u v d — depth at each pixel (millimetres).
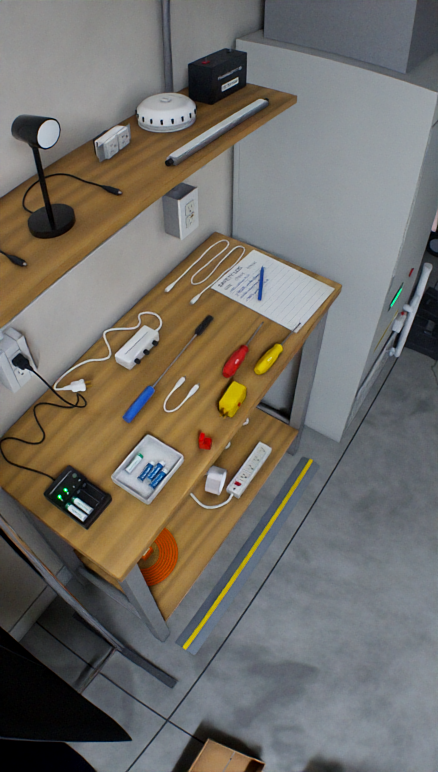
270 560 1903
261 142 1432
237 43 1235
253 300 1451
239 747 1470
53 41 789
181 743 1475
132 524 1054
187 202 1336
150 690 1592
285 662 1664
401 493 2070
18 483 1102
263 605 1795
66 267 774
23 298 721
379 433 2248
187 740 1483
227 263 1550
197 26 1091
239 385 1224
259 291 1459
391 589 1823
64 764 848
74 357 1315
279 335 1377
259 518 2008
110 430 1193
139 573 1137
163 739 1481
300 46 1198
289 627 1744
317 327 1586
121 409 1229
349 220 1451
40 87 827
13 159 864
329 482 2105
